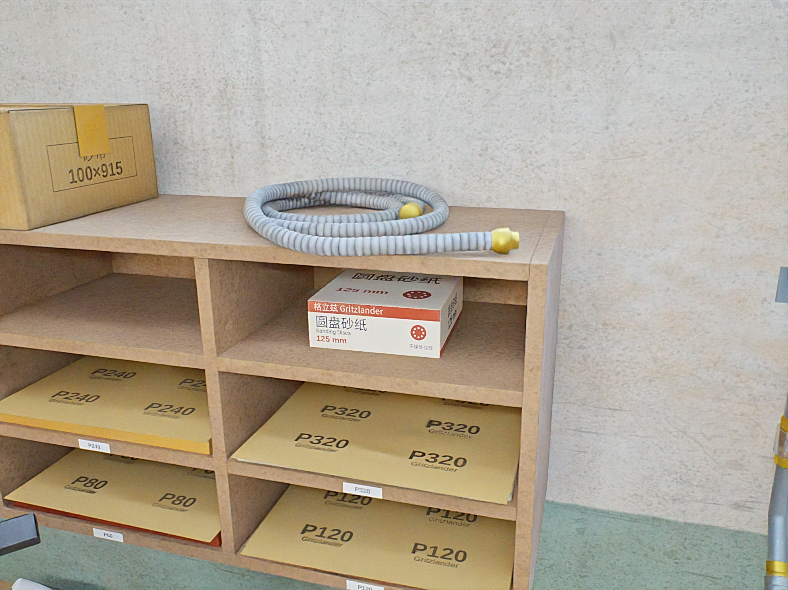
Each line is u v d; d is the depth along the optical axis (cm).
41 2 89.0
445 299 67.3
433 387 60.7
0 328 75.0
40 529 118.5
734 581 84.4
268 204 73.6
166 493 81.1
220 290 66.2
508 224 70.1
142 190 85.3
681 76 70.2
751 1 66.6
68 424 75.7
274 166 86.2
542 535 90.3
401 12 76.4
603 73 72.2
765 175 70.6
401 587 68.3
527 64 74.2
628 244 76.5
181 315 78.7
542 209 78.1
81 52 89.4
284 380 82.0
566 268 79.3
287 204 77.9
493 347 68.4
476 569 69.1
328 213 76.9
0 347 79.5
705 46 68.8
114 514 77.3
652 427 81.8
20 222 68.7
